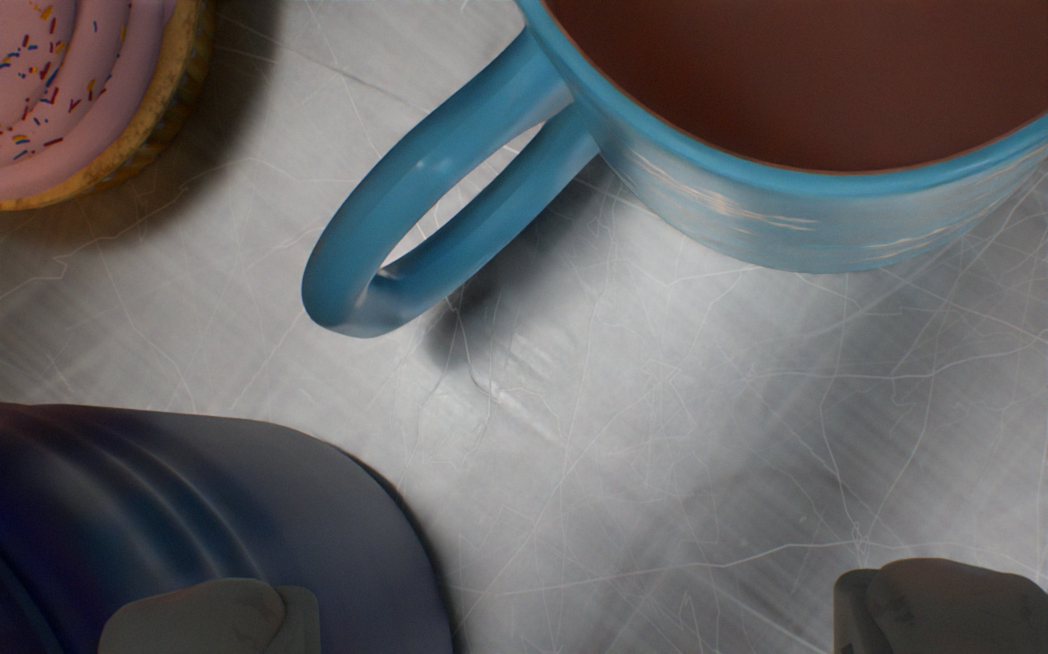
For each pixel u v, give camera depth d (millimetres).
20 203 388
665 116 405
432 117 311
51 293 419
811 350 408
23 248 420
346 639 304
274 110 417
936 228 353
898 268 407
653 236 411
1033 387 404
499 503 411
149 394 417
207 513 270
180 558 246
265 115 417
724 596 407
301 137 417
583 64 291
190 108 414
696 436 409
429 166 309
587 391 411
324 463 371
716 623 407
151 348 417
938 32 402
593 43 406
